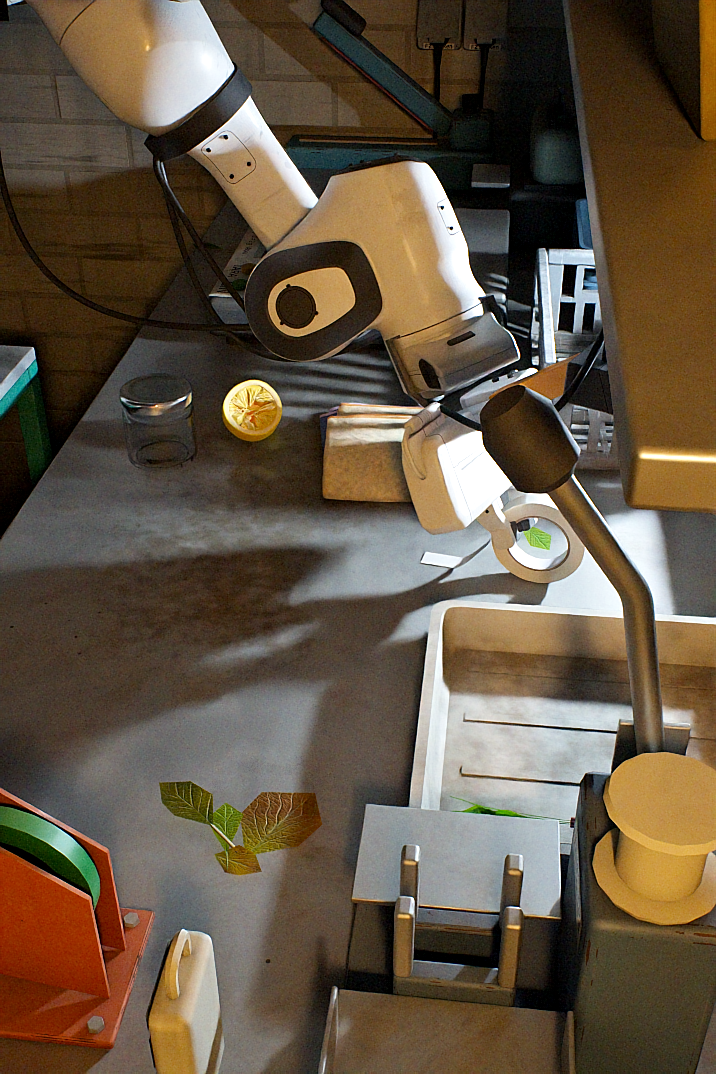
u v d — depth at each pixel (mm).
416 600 973
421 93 1787
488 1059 582
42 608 966
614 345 334
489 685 882
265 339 920
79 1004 654
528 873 661
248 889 727
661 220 413
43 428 1435
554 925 694
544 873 661
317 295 886
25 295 2300
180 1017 546
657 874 516
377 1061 581
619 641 905
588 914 534
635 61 623
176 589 987
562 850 707
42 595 981
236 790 796
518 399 472
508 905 614
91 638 933
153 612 961
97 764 817
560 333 1364
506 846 678
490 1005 607
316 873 737
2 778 806
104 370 2368
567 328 1428
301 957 686
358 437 1133
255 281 905
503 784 797
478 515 906
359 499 1094
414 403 1266
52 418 2448
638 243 394
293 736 840
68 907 615
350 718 855
